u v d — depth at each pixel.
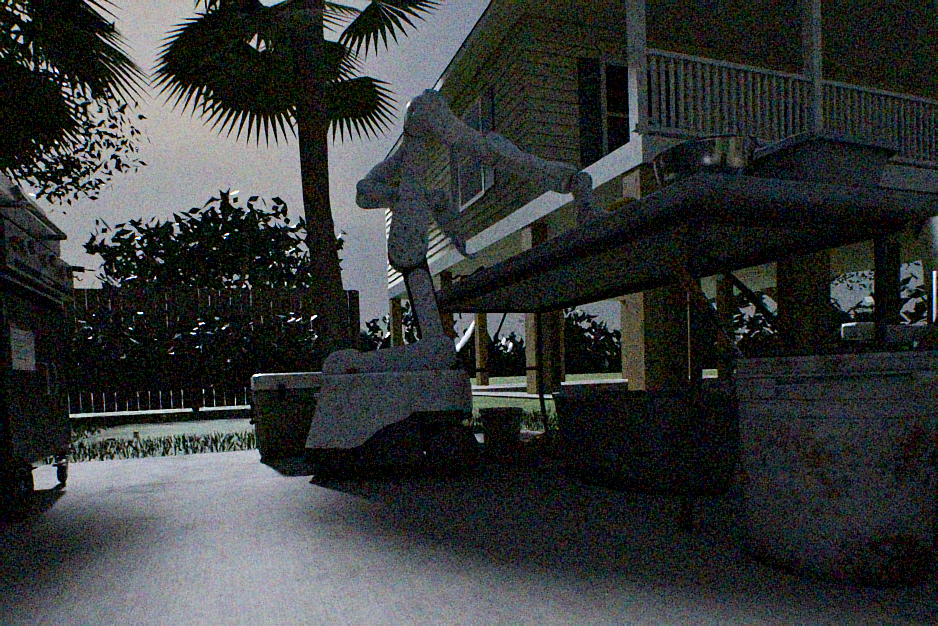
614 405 1.584
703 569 0.964
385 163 2.289
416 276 2.099
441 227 2.318
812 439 0.875
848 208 1.206
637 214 1.230
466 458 1.943
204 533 1.339
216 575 1.040
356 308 8.420
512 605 0.852
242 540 1.268
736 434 1.490
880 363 0.821
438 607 0.857
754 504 0.983
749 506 1.003
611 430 1.610
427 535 1.251
